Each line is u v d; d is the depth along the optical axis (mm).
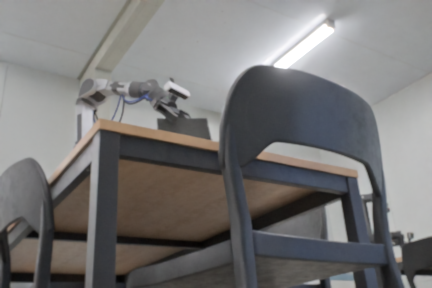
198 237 2009
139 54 4170
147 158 1064
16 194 1324
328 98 1045
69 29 3794
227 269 969
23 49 3988
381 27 4063
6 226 1366
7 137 3893
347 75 4745
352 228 1367
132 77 4499
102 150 1003
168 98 1542
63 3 3518
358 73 4725
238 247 839
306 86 1014
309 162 1344
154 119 4762
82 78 4362
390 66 4649
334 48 4300
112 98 4585
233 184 879
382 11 3868
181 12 3704
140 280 1115
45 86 4249
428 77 4813
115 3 3558
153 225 1779
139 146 1064
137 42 4012
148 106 4782
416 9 3875
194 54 4228
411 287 2885
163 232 1888
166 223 1766
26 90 4136
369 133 1139
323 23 3921
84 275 2611
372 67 4642
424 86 4834
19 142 3932
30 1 3474
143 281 1112
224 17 3795
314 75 1034
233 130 917
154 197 1475
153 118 4760
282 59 4316
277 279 1157
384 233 1100
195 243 2062
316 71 4634
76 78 4446
